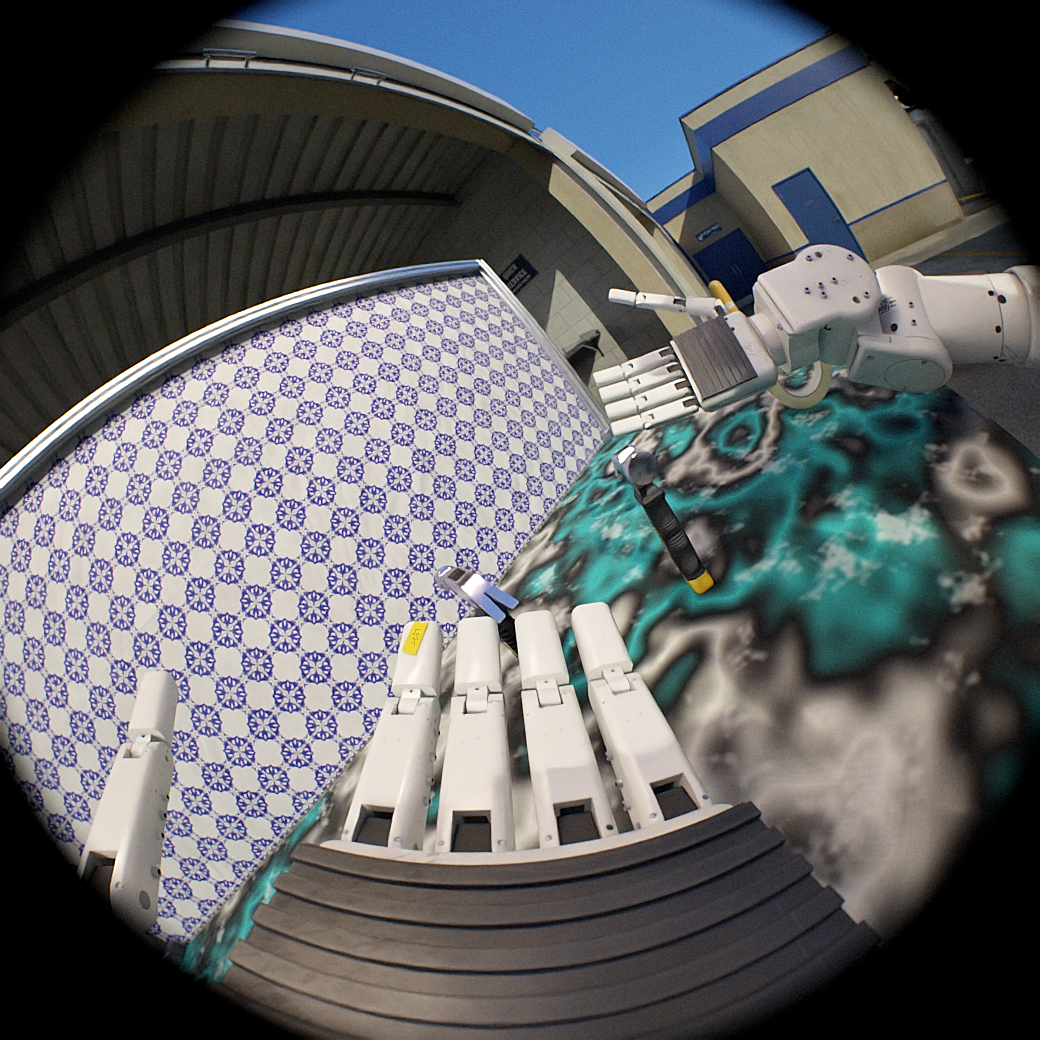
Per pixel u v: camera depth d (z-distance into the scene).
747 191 3.548
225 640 0.320
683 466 0.520
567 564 0.517
